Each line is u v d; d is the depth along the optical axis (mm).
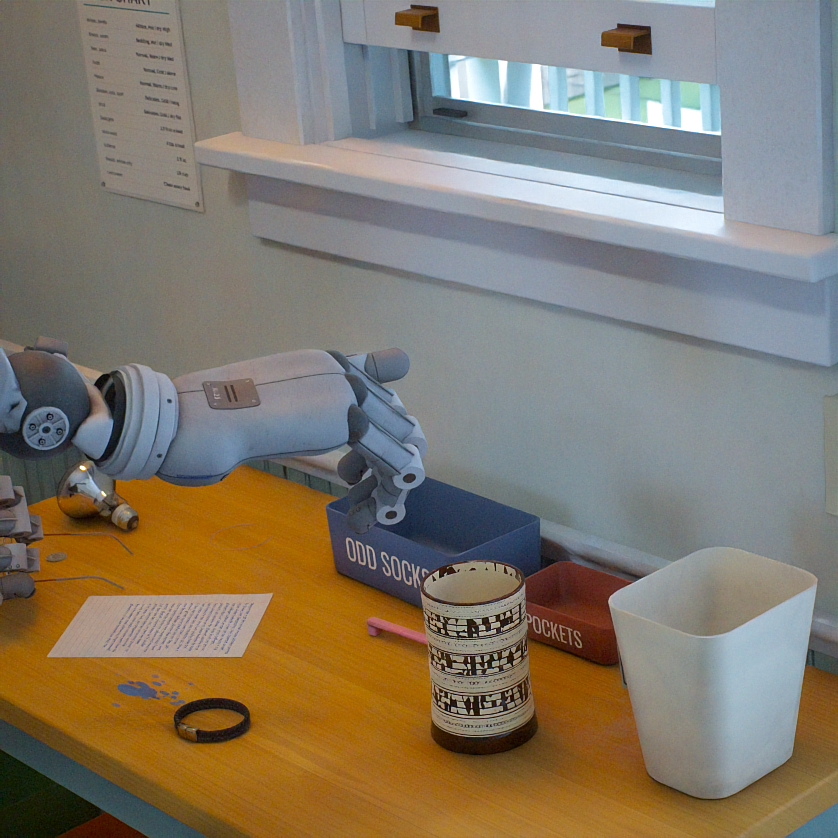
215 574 2339
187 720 2019
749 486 2054
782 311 1933
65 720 2040
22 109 2866
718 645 1723
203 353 2708
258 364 1649
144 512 2529
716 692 1745
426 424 2405
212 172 2575
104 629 2226
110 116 2701
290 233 2463
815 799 1813
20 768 3342
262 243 2541
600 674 2037
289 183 2436
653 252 1964
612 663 2048
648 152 2216
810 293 1902
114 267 2808
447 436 2383
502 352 2270
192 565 2367
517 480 2314
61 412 1531
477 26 2216
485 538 2289
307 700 2037
